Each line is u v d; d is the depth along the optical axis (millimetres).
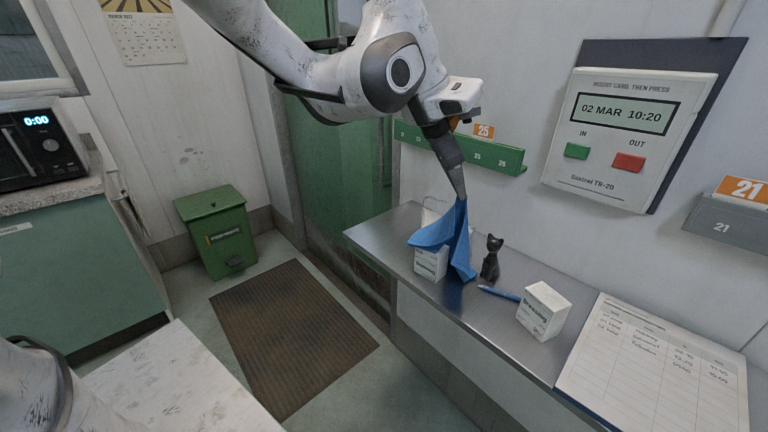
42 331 1280
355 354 1505
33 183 1159
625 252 599
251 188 2250
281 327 1653
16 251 1134
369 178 1312
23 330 1237
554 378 494
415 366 1448
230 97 1924
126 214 1648
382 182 1166
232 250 1960
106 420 377
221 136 1977
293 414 1273
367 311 1744
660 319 574
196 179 1978
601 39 504
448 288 674
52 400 309
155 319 1645
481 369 1076
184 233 2056
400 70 360
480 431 1206
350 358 1484
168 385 515
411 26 382
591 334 548
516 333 569
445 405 1293
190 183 1963
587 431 817
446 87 438
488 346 562
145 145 1732
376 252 790
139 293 1476
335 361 1475
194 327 1667
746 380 471
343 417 1259
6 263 1128
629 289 617
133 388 511
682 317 564
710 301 525
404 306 1340
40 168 1156
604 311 592
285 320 1691
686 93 424
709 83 405
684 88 424
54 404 311
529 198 715
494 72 675
